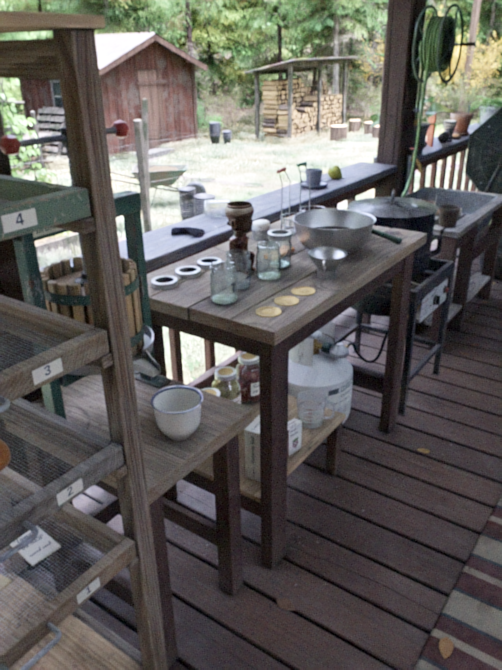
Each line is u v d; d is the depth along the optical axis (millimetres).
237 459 1526
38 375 849
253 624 1609
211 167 13255
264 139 17272
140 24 19751
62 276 1391
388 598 1678
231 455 1497
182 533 1916
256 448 1709
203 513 1998
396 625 1599
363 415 2514
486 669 1476
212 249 1974
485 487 2093
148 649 1270
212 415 1440
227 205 1684
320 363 2202
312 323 1612
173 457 1294
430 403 2592
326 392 2176
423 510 2000
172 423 1296
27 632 956
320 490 2093
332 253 1740
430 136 3927
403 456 2259
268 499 1666
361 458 2263
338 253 1730
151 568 1188
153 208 9670
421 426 2434
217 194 10583
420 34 3131
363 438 2367
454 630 1574
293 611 1655
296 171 12571
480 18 24146
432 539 1876
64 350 878
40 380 854
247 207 1676
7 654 930
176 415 1286
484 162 3598
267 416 1548
